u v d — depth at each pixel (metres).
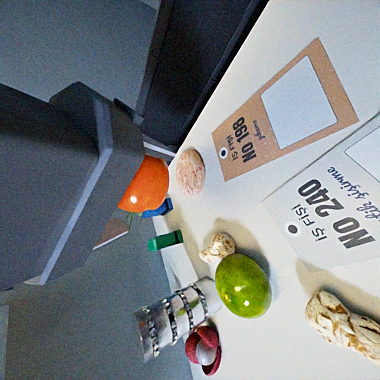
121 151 0.074
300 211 0.133
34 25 0.602
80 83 0.076
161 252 0.411
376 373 0.105
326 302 0.110
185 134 0.502
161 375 0.308
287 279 0.148
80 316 0.296
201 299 0.213
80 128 0.072
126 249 0.384
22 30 0.563
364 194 0.101
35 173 0.054
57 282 0.303
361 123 0.101
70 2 0.794
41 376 0.246
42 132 0.052
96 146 0.070
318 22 0.114
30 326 0.264
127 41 0.871
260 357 0.181
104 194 0.082
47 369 0.252
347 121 0.105
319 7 0.113
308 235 0.129
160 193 0.149
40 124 0.053
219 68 0.333
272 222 0.155
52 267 0.085
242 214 0.185
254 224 0.172
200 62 0.313
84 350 0.278
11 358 0.242
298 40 0.125
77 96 0.075
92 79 0.607
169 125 0.442
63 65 0.573
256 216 0.169
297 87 0.127
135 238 0.405
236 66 0.174
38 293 0.285
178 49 0.280
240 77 0.171
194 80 0.342
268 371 0.174
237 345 0.210
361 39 0.098
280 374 0.162
